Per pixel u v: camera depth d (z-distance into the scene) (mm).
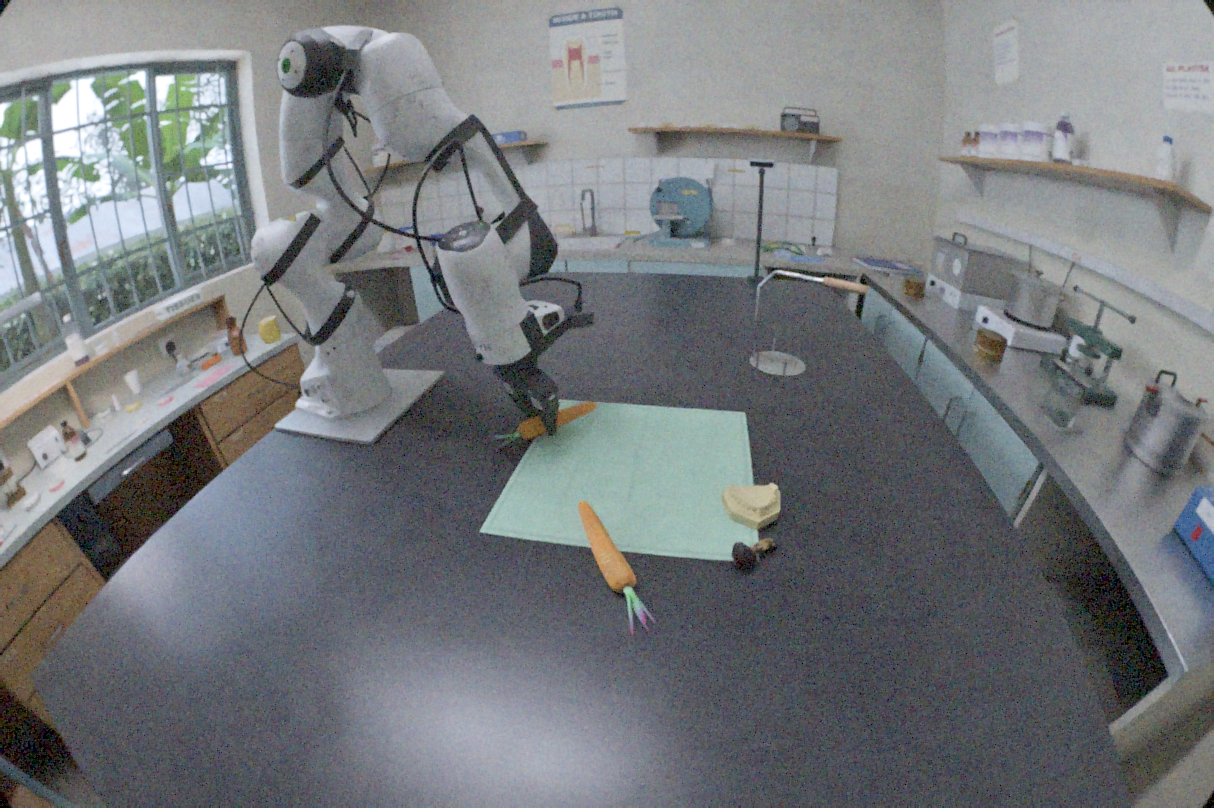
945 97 1599
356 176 2370
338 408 761
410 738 296
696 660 371
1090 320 874
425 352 1056
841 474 594
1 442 581
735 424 723
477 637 398
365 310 2655
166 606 366
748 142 2050
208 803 185
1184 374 489
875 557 454
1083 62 605
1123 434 581
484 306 522
